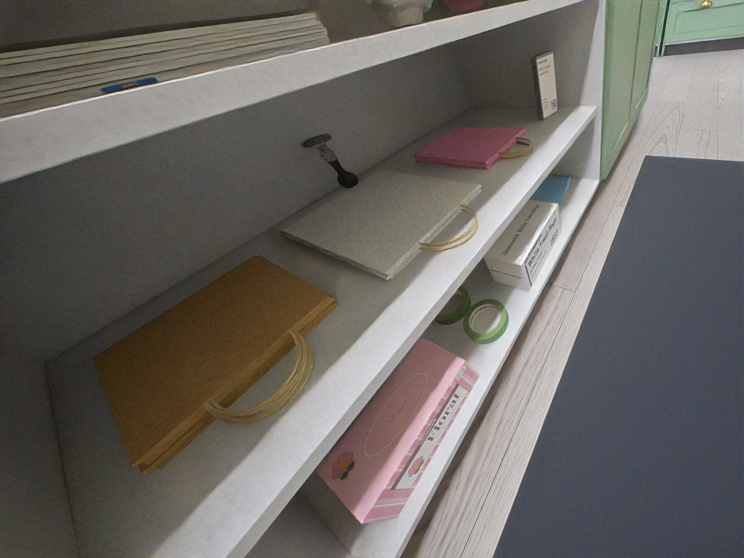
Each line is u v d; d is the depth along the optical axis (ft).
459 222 1.458
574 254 2.766
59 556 0.643
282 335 0.981
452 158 1.972
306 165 1.871
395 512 1.218
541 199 2.966
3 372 1.019
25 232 1.081
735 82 5.716
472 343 1.831
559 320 2.237
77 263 1.195
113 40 0.568
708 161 3.578
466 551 1.362
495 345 1.794
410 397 1.367
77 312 1.222
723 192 3.058
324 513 1.294
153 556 0.638
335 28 1.844
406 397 1.370
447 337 1.897
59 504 0.738
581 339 2.064
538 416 1.749
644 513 1.335
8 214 1.045
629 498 1.382
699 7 7.261
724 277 2.246
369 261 1.252
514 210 1.491
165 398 0.867
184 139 1.381
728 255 2.404
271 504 0.681
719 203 2.932
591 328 2.105
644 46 3.600
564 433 1.630
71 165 1.134
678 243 2.603
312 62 0.557
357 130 2.119
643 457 1.491
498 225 1.382
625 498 1.385
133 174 1.271
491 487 1.528
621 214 3.115
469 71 2.845
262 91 0.501
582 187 3.041
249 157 1.609
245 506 0.681
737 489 1.345
